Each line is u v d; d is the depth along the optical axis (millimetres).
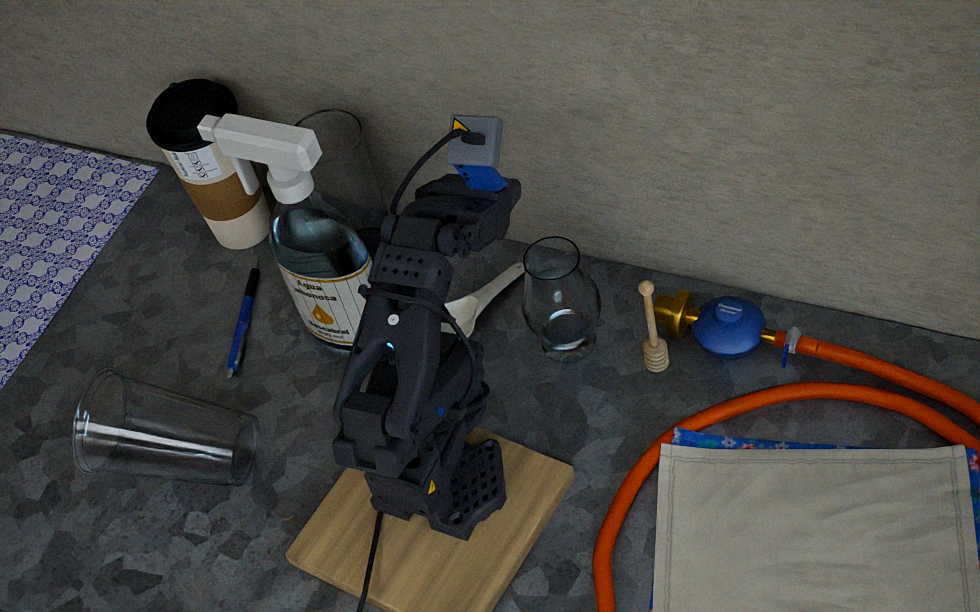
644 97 1091
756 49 1004
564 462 1151
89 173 1469
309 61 1228
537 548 1107
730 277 1225
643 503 1115
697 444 1133
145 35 1298
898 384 1132
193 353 1295
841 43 968
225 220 1325
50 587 1167
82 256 1397
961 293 1119
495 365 1224
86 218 1429
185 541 1171
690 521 1095
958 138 993
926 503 1069
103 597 1152
